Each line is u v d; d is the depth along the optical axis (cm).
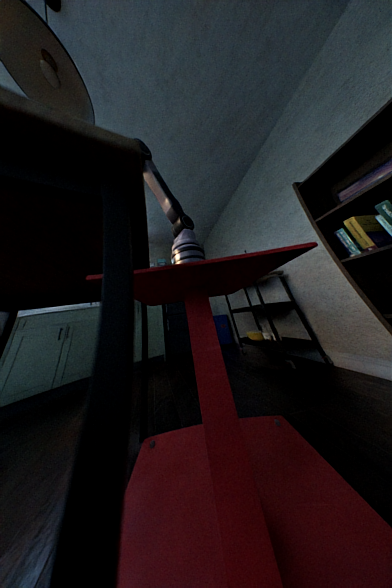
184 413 80.6
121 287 17.8
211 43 123.3
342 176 115.0
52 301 80.2
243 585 34.8
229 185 214.0
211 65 129.7
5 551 52.5
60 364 159.7
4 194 27.7
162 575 38.0
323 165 103.0
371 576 36.5
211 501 45.8
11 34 81.7
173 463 56.2
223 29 120.8
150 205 222.0
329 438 62.5
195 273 37.2
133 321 18.5
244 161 190.1
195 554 39.2
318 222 104.6
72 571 11.8
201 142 164.6
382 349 106.5
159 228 271.5
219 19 118.1
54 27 114.6
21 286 62.5
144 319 86.1
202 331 47.3
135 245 40.4
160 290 49.3
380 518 43.2
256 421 67.9
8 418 145.5
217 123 155.3
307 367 123.6
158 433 71.8
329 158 100.5
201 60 127.3
